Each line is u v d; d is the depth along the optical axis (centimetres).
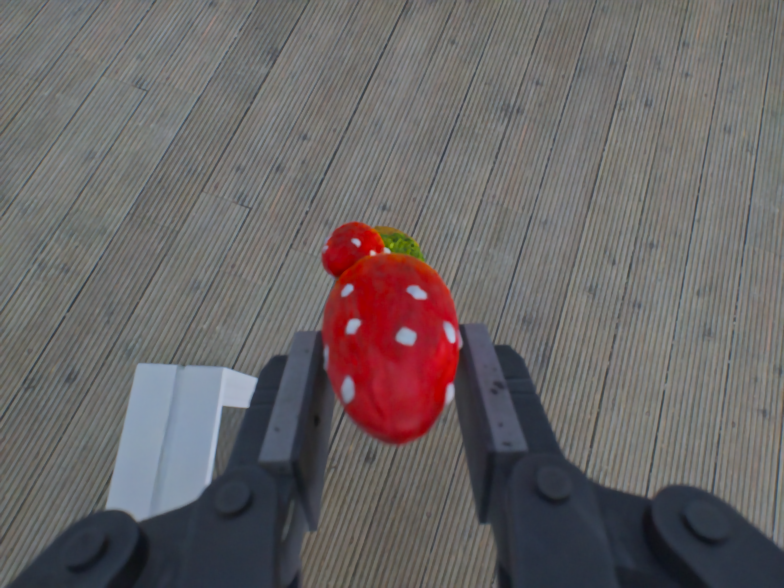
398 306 7.3
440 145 27.2
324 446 9.2
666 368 23.8
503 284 24.7
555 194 26.6
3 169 25.4
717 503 5.9
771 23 31.4
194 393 11.1
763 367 24.0
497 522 7.1
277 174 26.1
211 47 28.6
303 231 25.1
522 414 8.0
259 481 6.5
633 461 22.3
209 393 11.1
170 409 11.0
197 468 10.6
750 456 22.6
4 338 22.6
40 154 25.8
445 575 20.4
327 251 10.0
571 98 28.7
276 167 26.3
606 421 22.8
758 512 21.9
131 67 27.8
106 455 21.3
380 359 6.3
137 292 23.7
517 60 29.4
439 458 21.9
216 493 6.3
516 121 28.0
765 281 25.5
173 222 24.9
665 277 25.3
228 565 5.5
